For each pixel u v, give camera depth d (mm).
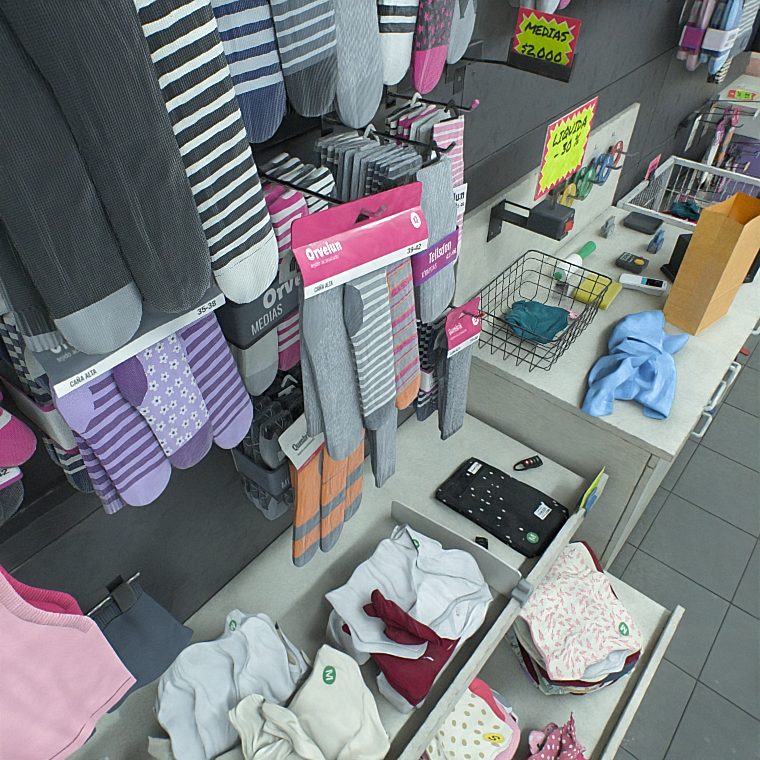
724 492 2185
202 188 433
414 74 667
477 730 1141
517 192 1460
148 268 429
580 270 1795
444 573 1131
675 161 2389
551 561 1268
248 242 487
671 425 1340
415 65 659
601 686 1267
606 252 1869
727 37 1671
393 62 634
